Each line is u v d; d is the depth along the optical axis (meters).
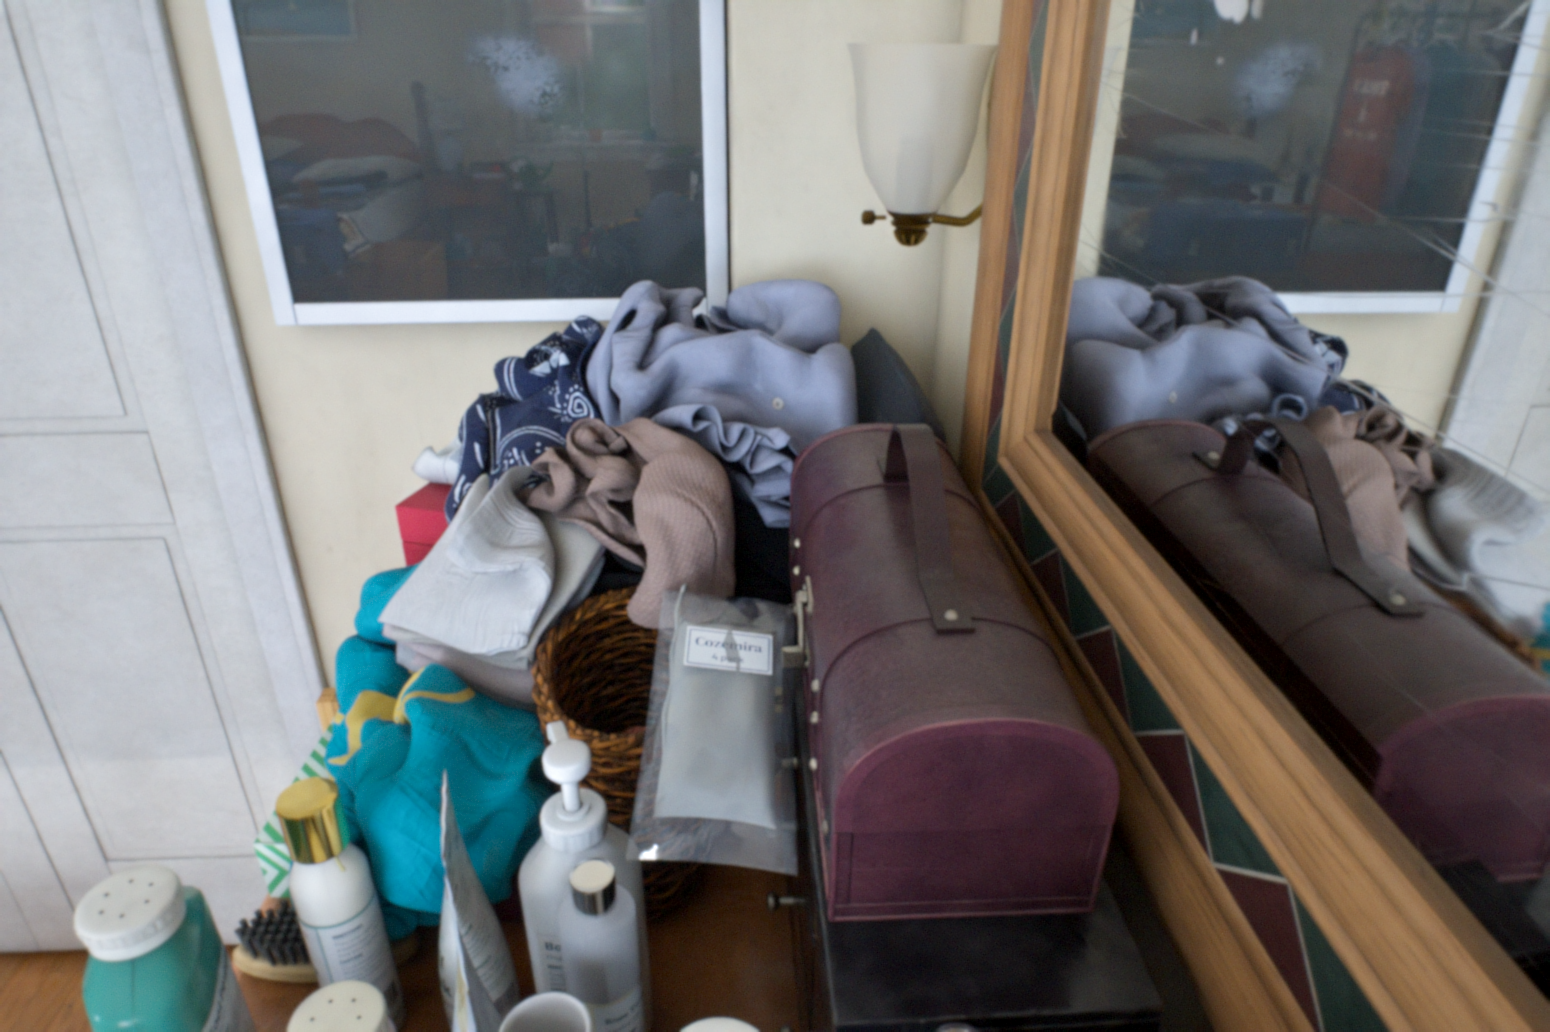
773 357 0.751
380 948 0.534
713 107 1.004
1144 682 0.458
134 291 1.130
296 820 0.476
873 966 0.400
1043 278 0.596
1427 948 0.280
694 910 0.647
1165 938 0.514
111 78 0.980
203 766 1.448
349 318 1.077
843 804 0.389
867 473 0.588
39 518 1.250
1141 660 0.456
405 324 1.128
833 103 0.903
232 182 1.045
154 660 1.359
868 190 0.941
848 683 0.426
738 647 0.557
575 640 0.671
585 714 0.696
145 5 0.948
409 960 0.610
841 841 0.400
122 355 1.167
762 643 0.562
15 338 1.146
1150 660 0.452
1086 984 0.392
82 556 1.280
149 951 0.433
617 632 0.715
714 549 0.634
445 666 0.676
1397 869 0.297
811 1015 0.491
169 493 1.247
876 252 0.969
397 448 1.196
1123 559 0.488
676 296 0.901
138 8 0.954
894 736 0.376
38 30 1.003
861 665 0.428
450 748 0.567
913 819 0.394
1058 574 0.570
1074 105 0.543
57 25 1.002
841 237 0.960
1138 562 0.477
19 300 1.126
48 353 1.157
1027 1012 0.381
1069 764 0.385
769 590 0.710
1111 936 0.413
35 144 1.053
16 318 1.135
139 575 1.298
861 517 0.542
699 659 0.545
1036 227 0.593
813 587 0.525
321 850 0.488
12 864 1.510
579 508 0.686
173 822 1.493
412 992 0.589
